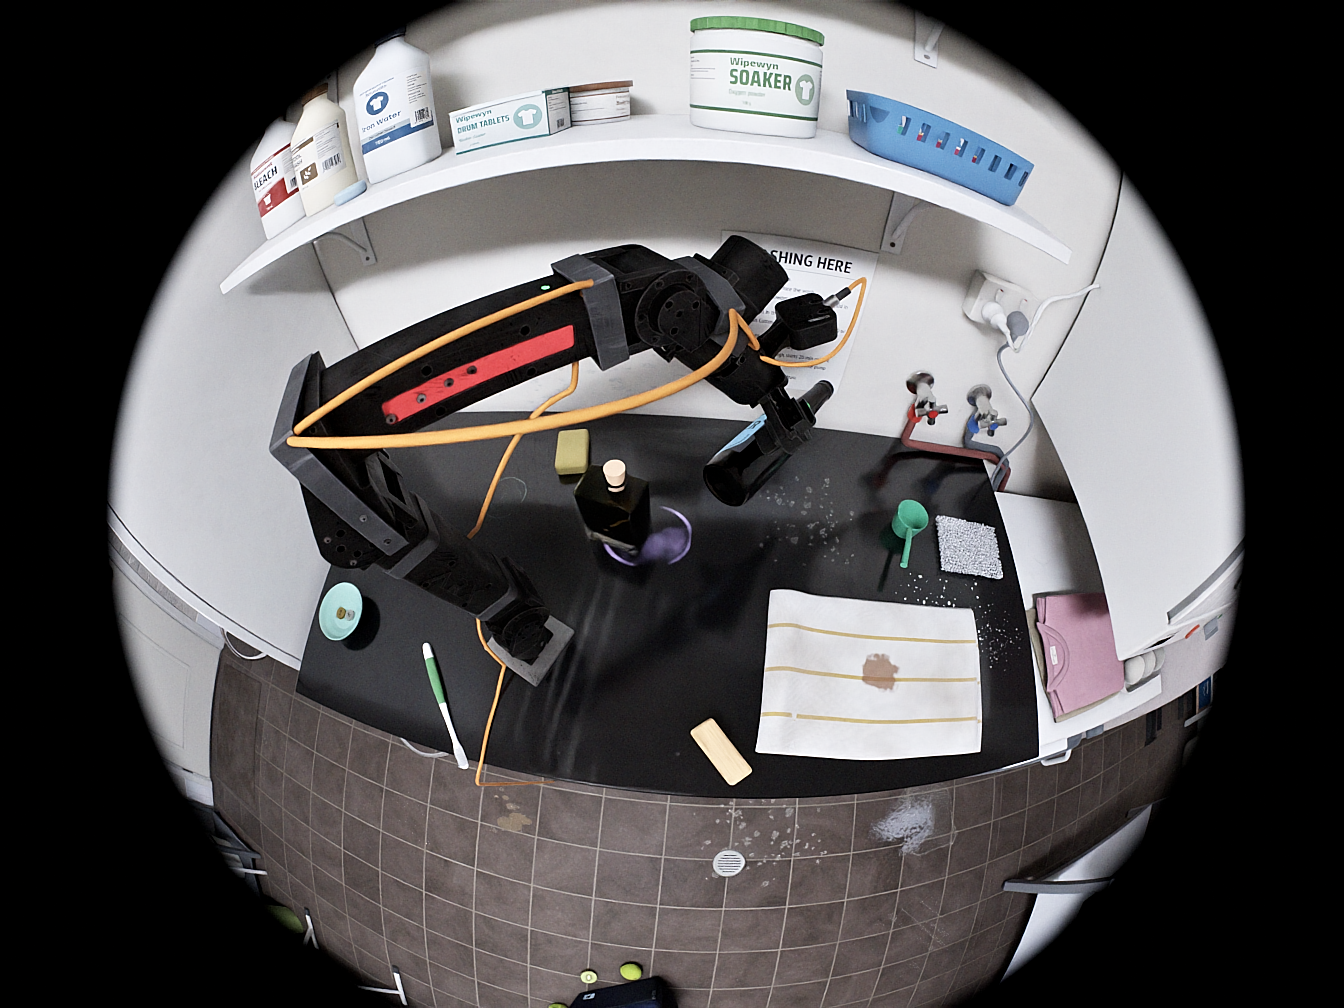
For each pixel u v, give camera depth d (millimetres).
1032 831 956
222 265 249
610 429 769
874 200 409
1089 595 590
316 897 741
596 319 251
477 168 237
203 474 326
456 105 303
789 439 376
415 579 309
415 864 982
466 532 659
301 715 1221
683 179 425
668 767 485
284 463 155
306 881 776
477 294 579
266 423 452
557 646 557
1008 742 464
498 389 246
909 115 193
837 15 176
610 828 1136
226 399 353
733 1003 731
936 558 633
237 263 281
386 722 492
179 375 239
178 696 837
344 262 488
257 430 434
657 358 682
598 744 499
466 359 217
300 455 160
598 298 240
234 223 228
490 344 220
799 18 196
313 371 184
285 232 278
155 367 180
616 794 1199
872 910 920
